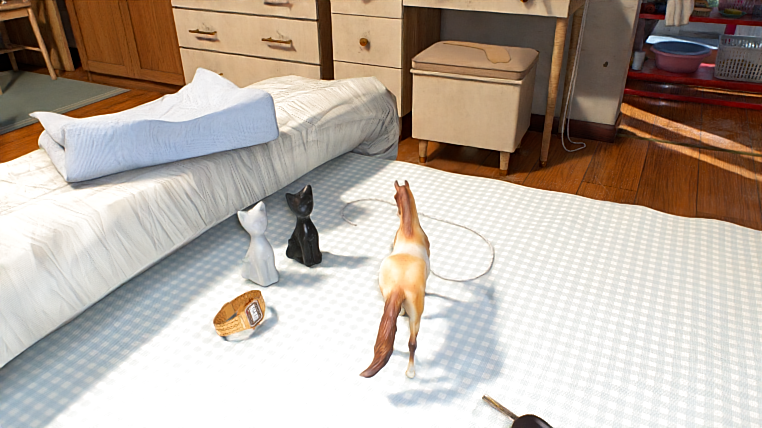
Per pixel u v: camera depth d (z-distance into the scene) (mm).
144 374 643
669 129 2744
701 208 2066
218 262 832
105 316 731
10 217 658
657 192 2177
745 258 836
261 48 2689
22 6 3292
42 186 760
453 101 2220
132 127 753
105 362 658
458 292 766
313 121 1007
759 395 608
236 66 2801
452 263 827
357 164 1129
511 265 821
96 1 3184
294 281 792
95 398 614
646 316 723
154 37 3111
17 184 763
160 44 3114
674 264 823
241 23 2677
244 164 878
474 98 2181
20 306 599
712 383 620
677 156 2468
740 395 609
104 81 3477
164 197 762
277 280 786
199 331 702
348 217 949
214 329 707
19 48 3504
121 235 704
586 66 2520
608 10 2386
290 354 668
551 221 926
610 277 796
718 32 3567
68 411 599
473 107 2199
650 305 742
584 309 736
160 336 696
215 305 747
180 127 793
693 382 622
